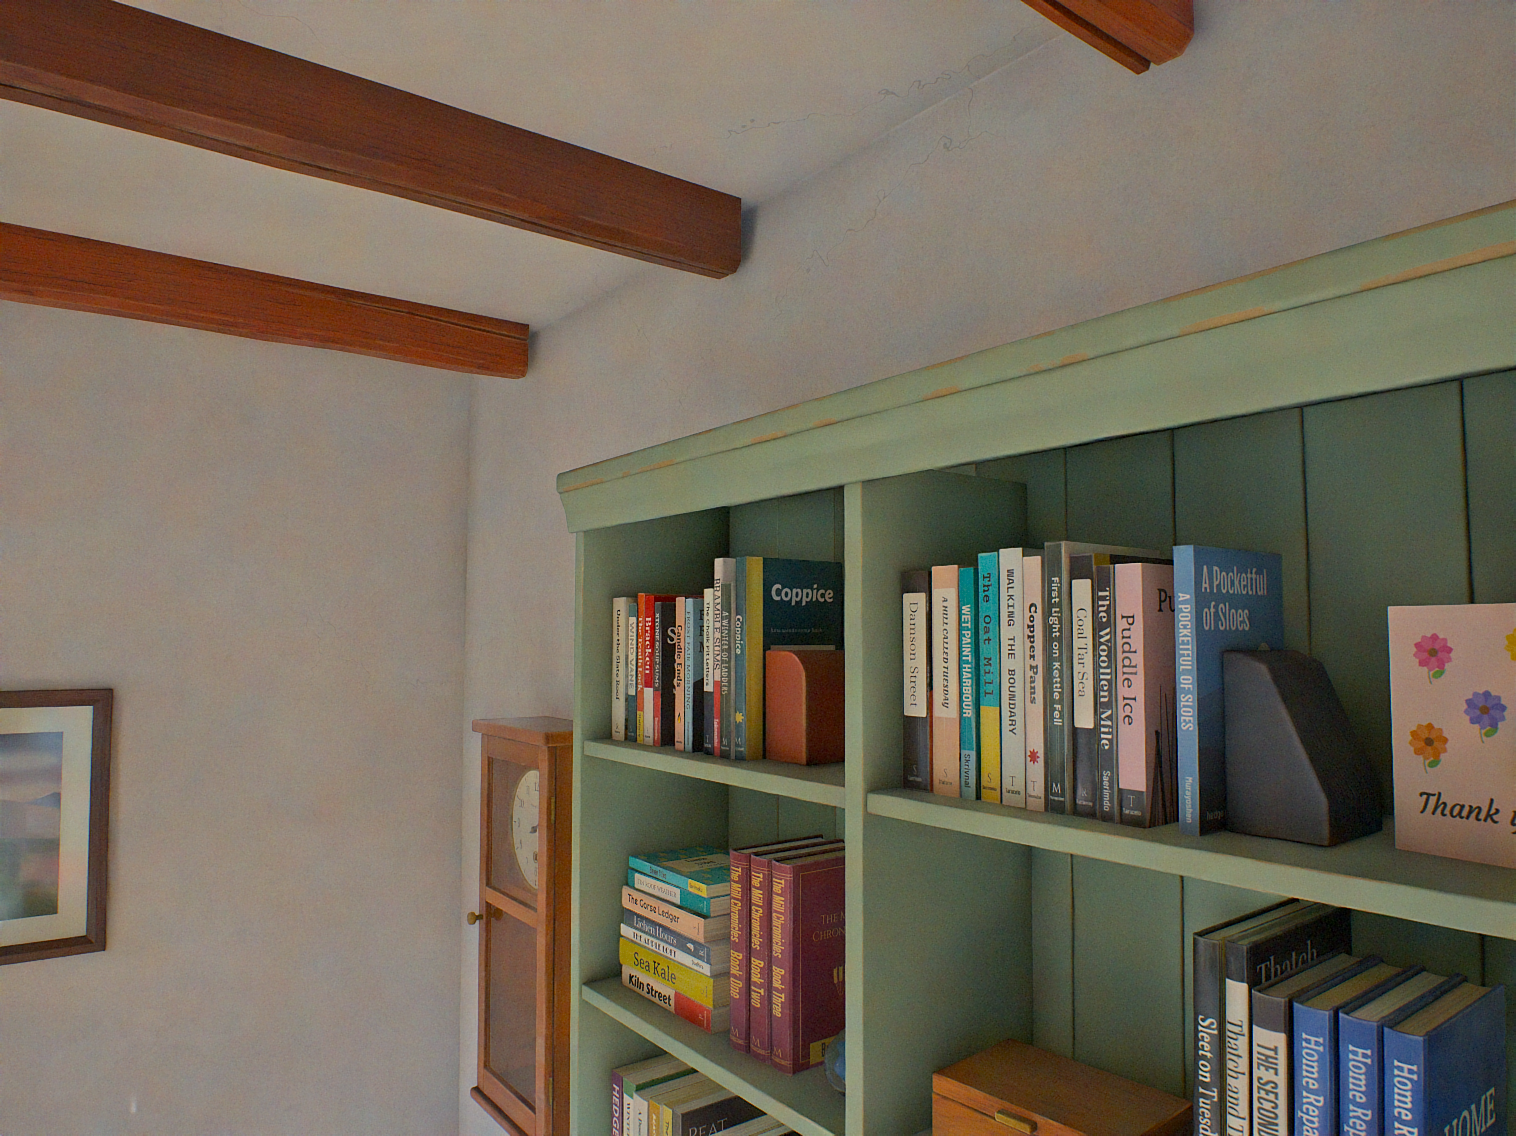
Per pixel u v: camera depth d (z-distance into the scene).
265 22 0.957
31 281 1.435
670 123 1.159
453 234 1.483
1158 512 0.868
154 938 1.812
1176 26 0.819
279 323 1.642
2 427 1.712
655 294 1.598
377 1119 2.033
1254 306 0.559
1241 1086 0.605
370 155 1.059
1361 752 0.657
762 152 1.231
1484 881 0.511
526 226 1.212
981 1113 0.771
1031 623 0.747
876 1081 0.823
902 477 0.877
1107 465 0.911
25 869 1.690
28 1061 1.683
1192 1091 0.818
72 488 1.772
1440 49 0.709
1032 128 1.007
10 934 1.671
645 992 1.170
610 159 1.239
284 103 1.008
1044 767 0.734
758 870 1.005
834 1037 0.995
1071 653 0.722
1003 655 0.771
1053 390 0.677
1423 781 0.583
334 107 1.038
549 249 1.543
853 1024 0.826
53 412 1.759
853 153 1.228
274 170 1.270
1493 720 0.551
